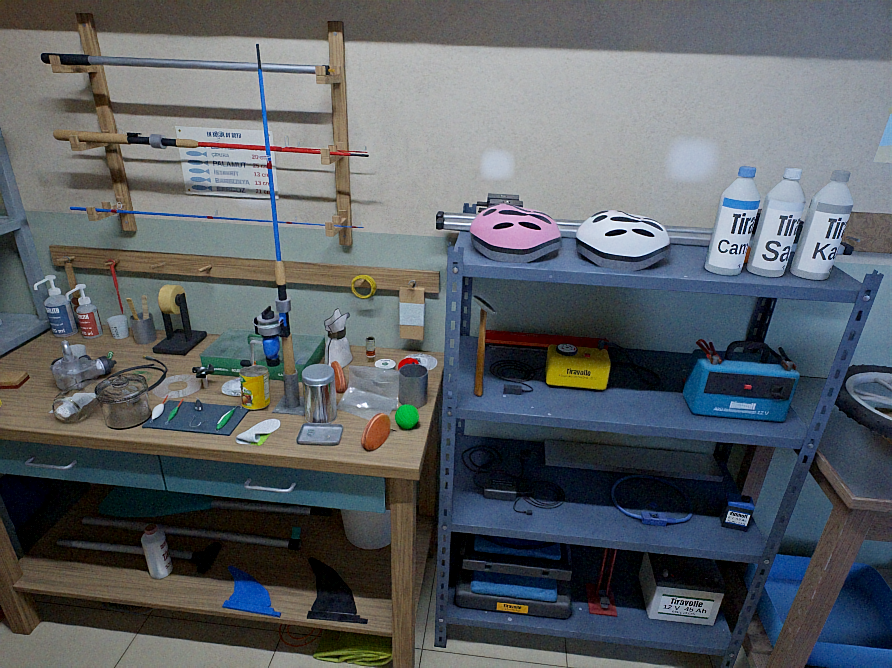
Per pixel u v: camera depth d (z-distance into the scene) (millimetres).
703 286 1294
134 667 1819
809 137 1548
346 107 1630
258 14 1564
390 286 1843
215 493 1530
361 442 1423
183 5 1575
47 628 1931
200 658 1854
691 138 1580
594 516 1725
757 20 1447
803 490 2033
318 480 1471
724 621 1872
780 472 2012
